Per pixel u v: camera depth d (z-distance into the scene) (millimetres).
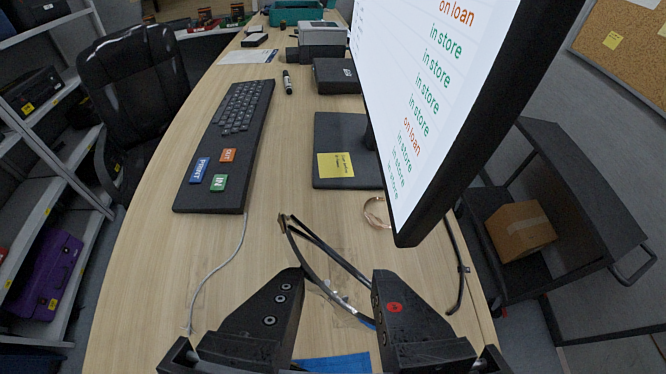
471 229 1425
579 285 827
